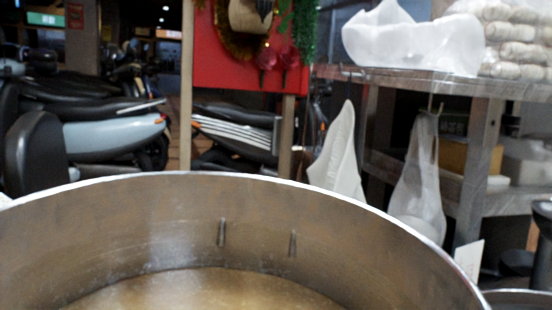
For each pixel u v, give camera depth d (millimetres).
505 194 826
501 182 904
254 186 441
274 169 3870
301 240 432
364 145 1193
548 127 2942
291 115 1541
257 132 3702
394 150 1218
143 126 3350
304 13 1429
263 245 450
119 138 3281
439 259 287
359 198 842
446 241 1190
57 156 1630
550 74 827
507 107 1399
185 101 1393
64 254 354
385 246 354
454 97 1335
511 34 842
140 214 413
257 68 1439
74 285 368
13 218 301
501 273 1152
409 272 326
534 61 839
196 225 444
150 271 431
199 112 3552
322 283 422
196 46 1352
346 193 847
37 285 331
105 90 5143
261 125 3716
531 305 595
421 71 673
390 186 1313
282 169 1572
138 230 415
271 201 440
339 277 406
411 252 323
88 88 4584
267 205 442
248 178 440
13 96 3087
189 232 444
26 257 317
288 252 440
